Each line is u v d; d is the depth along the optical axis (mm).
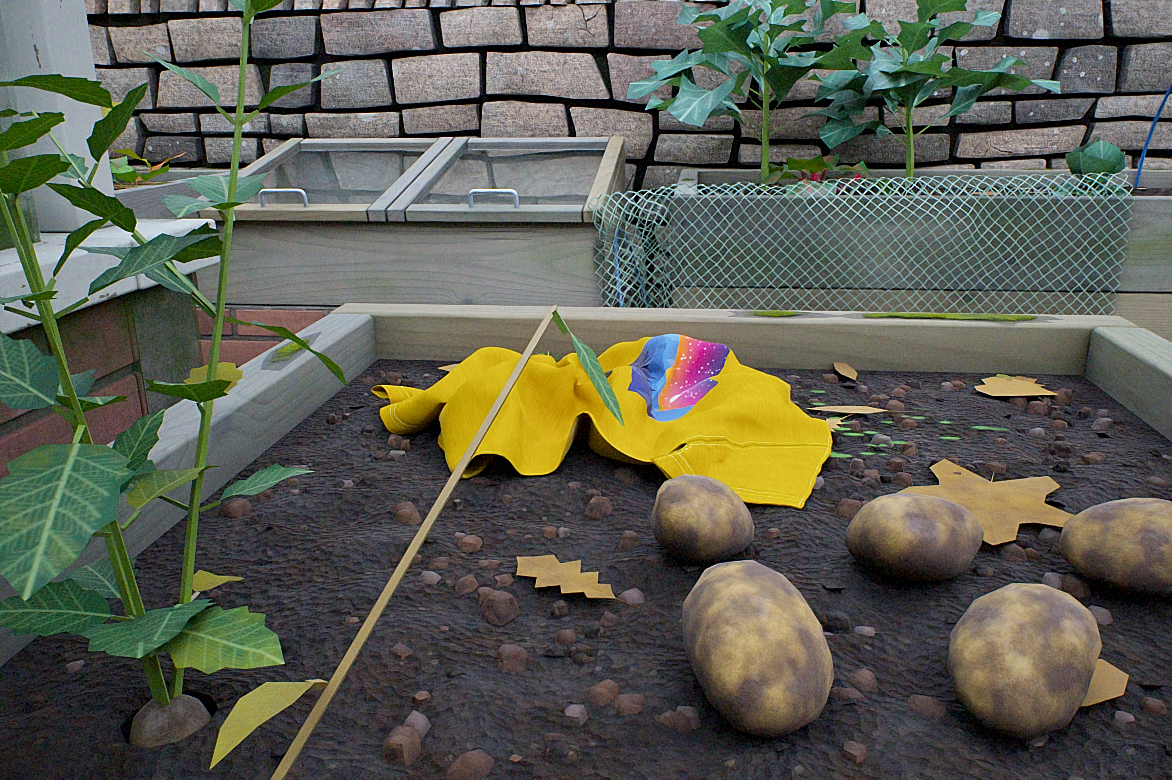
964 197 1859
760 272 1936
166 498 382
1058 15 2456
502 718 385
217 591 483
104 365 797
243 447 653
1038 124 2580
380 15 2662
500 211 2023
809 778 345
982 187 2507
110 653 317
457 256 2093
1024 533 544
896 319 865
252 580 501
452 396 664
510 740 372
